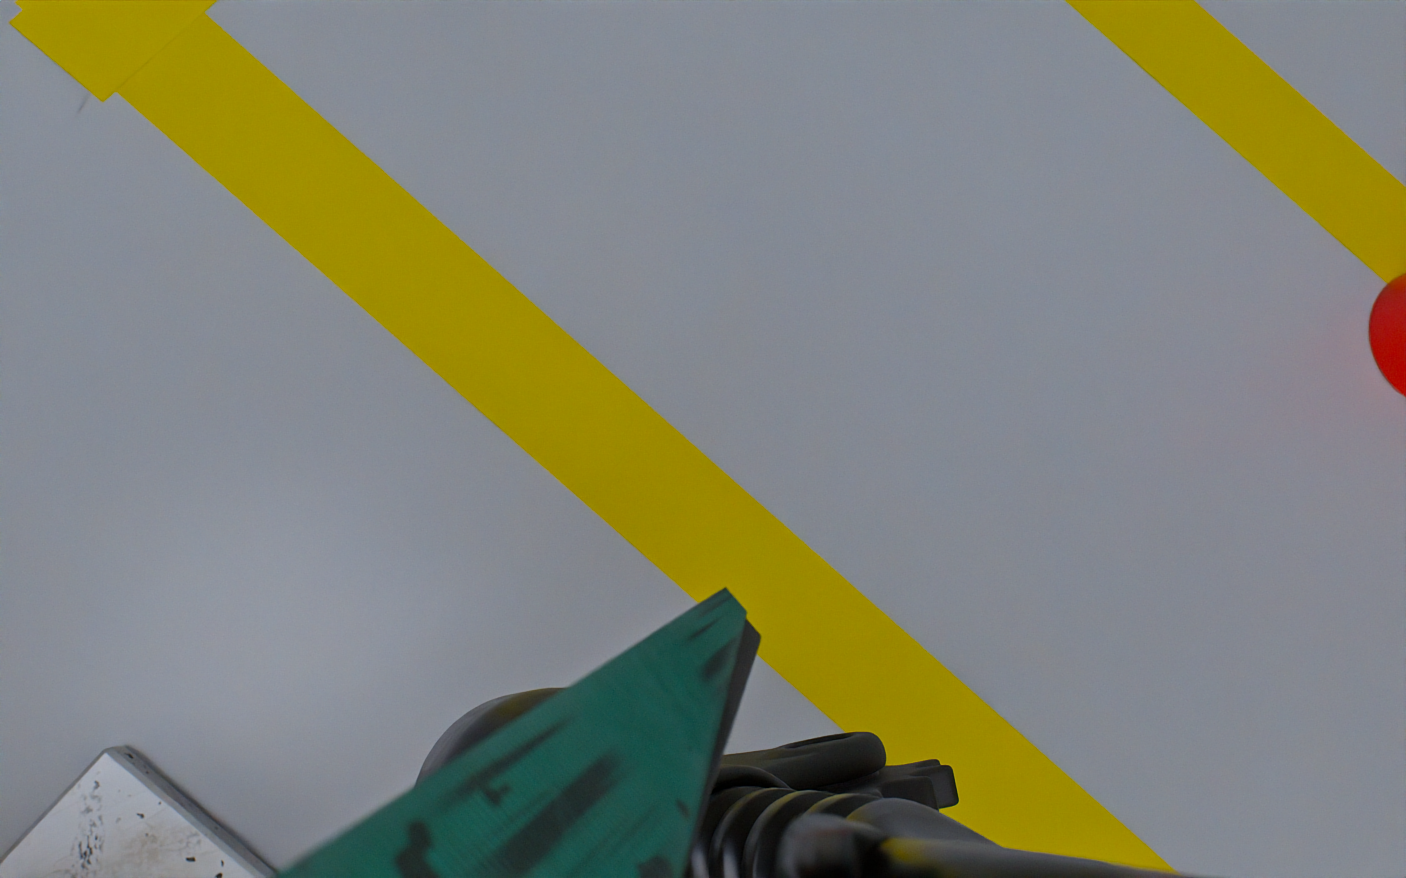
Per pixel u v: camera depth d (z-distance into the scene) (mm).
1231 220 436
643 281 391
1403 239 448
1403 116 457
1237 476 419
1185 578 409
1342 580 420
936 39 426
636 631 372
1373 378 436
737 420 389
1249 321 430
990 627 393
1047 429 409
